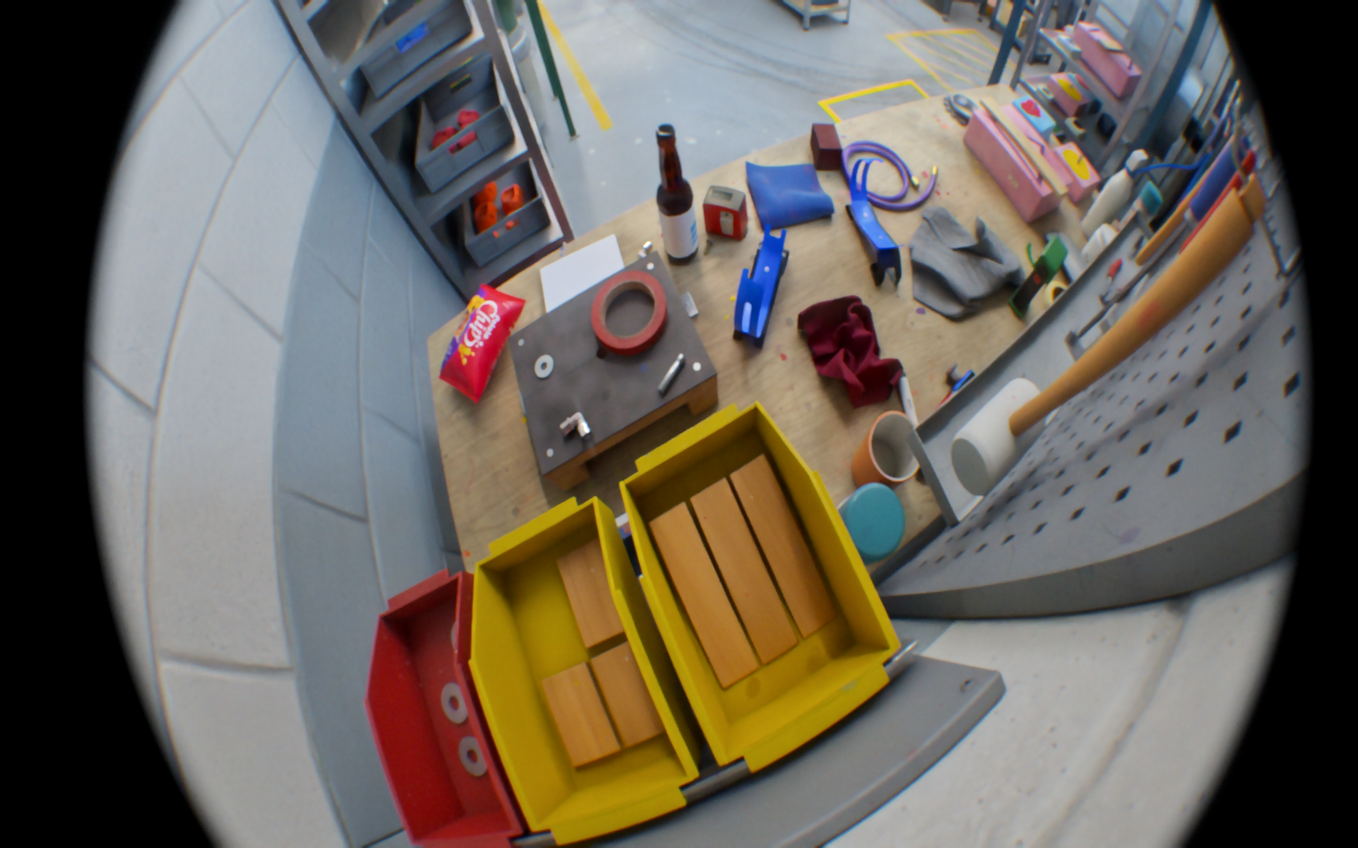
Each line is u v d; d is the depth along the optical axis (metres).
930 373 0.625
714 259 0.724
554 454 0.538
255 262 0.339
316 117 0.532
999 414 0.300
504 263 1.337
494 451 0.637
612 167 2.088
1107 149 0.774
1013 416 0.288
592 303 0.611
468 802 0.219
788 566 0.271
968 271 0.659
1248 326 0.061
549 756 0.220
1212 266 0.076
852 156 0.797
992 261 0.640
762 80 2.288
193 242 0.202
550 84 2.313
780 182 0.771
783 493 0.297
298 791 0.158
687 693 0.192
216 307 0.250
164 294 0.151
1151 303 0.127
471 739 0.239
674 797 0.170
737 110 2.185
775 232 0.736
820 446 0.602
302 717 0.220
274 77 0.363
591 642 0.262
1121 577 0.092
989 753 0.097
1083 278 0.516
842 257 0.709
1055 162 0.681
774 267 0.663
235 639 0.174
